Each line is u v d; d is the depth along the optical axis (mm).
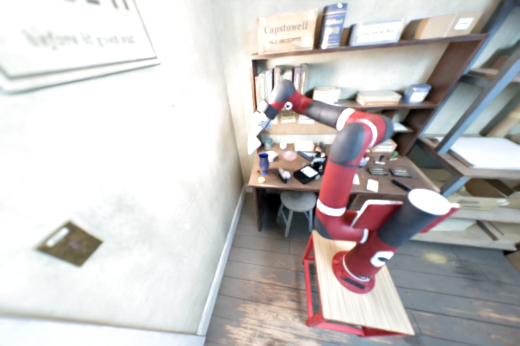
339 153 493
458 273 1236
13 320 281
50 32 307
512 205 1092
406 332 646
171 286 728
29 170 302
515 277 1188
